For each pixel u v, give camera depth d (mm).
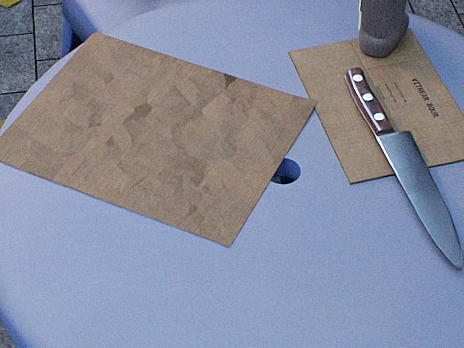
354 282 1071
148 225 1124
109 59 1312
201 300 1055
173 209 1138
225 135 1218
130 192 1156
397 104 1250
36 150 1202
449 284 1069
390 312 1045
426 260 1091
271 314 1043
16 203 1147
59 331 1031
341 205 1143
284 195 1154
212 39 1341
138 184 1164
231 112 1245
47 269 1084
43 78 1292
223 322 1037
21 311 1049
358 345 1018
